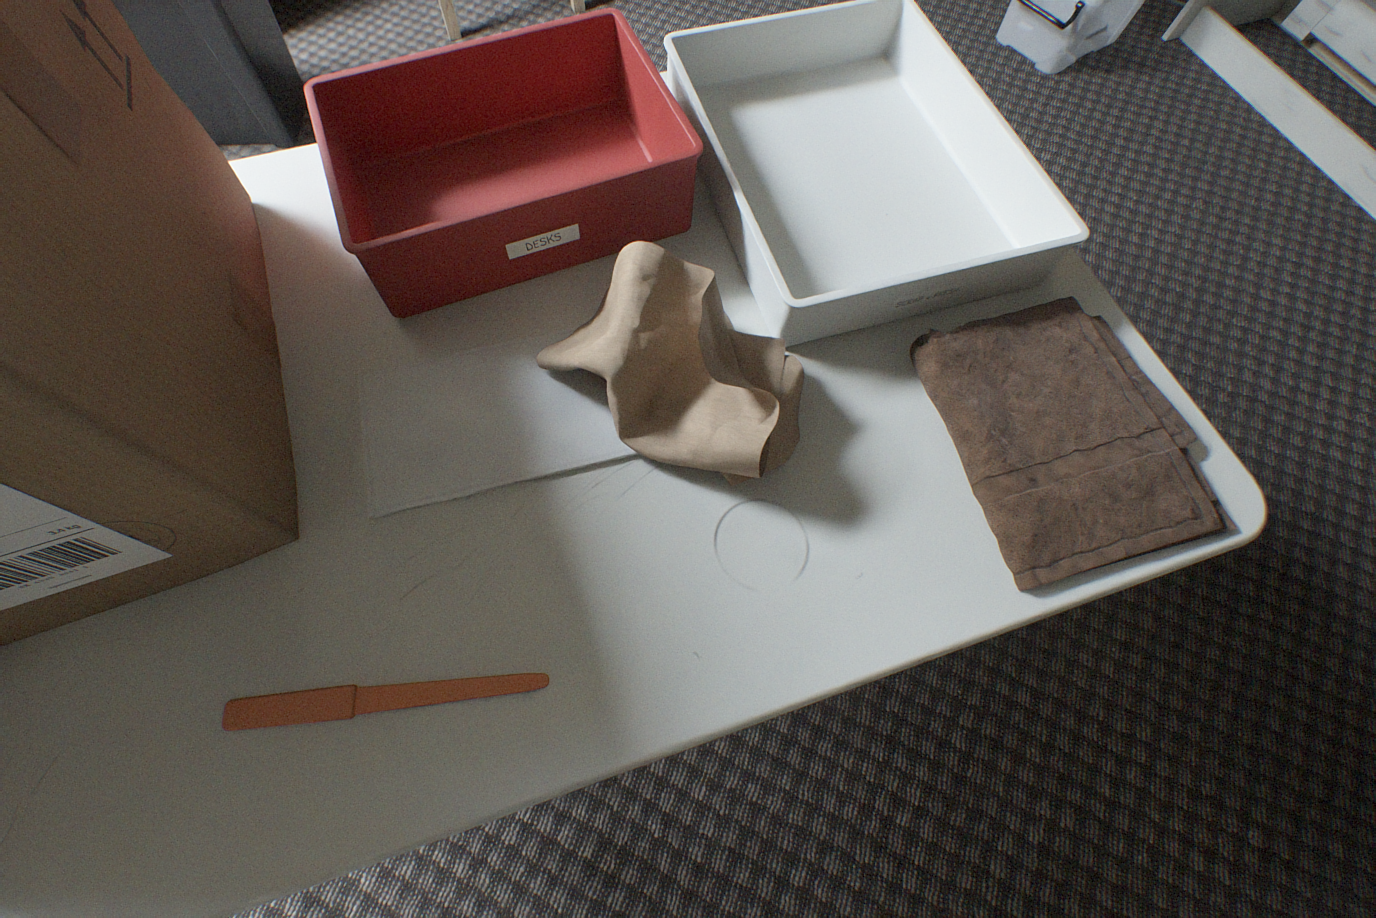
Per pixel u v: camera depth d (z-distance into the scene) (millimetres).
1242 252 1507
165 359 330
